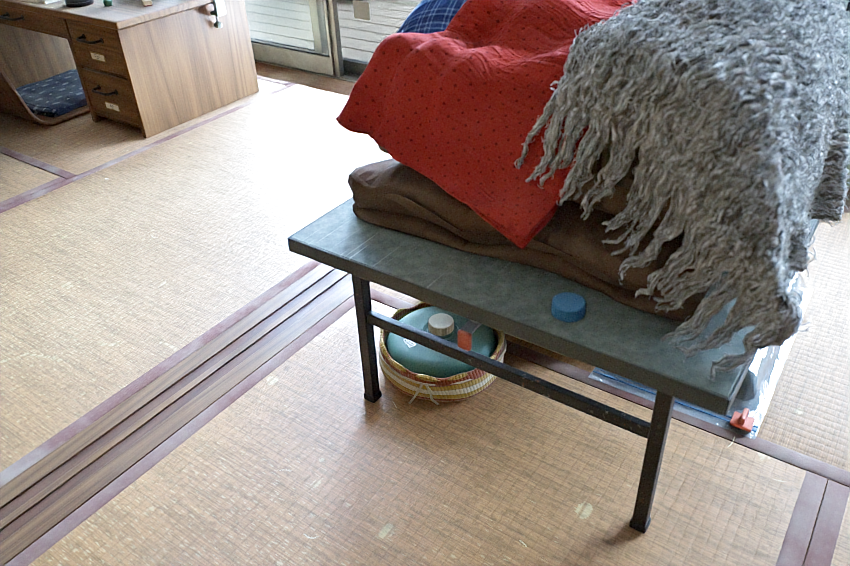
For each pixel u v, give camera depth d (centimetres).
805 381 120.1
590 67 79.0
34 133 222.7
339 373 125.7
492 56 90.2
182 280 151.9
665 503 100.8
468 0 96.8
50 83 248.5
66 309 144.6
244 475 107.6
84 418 118.6
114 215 176.9
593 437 111.4
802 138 77.0
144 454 111.7
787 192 73.7
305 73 261.1
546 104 86.7
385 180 101.3
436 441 111.9
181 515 102.0
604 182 80.5
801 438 109.8
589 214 82.0
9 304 146.8
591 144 78.7
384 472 107.1
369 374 115.9
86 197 185.4
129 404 121.0
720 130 71.2
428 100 92.1
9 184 193.2
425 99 92.2
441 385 115.1
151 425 117.2
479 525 98.9
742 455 107.4
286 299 144.6
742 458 107.0
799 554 93.4
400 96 93.4
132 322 140.2
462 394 116.8
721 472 105.0
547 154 83.7
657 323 82.8
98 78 215.1
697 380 74.8
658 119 74.0
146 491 105.8
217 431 115.3
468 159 92.5
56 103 232.6
